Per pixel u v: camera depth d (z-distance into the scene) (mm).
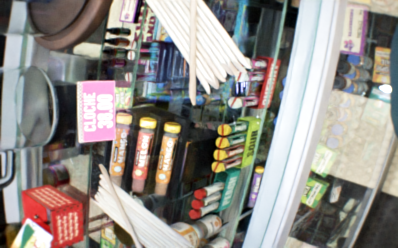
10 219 498
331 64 201
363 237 1093
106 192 328
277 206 229
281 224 228
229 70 236
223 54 235
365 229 1087
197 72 249
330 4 189
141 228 307
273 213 231
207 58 242
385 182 1034
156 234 295
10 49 423
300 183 222
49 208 341
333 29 191
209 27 237
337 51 204
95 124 303
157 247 298
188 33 248
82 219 367
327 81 203
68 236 356
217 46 236
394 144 879
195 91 249
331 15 190
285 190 224
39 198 359
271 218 232
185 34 251
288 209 224
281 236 232
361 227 894
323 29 195
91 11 290
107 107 306
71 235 359
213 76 242
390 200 1027
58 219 341
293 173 219
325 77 199
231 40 231
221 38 234
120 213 322
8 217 502
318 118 209
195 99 250
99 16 294
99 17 295
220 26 233
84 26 298
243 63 226
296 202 230
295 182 219
